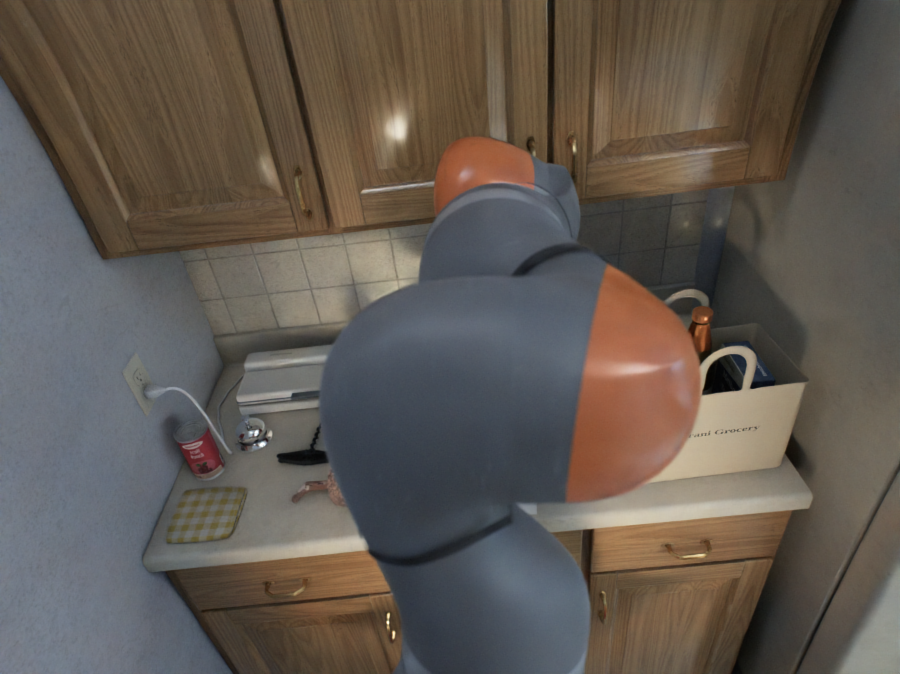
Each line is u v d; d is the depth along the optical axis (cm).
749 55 93.9
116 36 89.3
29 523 88.2
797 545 126.0
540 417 29.7
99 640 101.0
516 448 30.2
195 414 143.9
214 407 149.0
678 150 102.4
